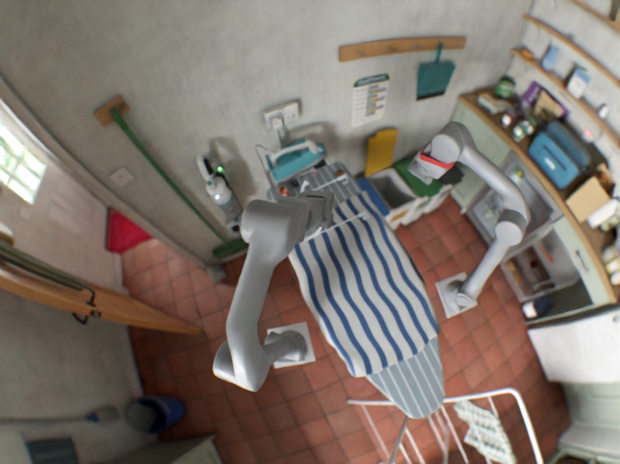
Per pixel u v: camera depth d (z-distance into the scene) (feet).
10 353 1.667
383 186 5.677
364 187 4.860
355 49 2.577
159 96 2.180
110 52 1.484
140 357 4.991
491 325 4.473
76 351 3.283
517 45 3.115
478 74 3.709
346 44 2.530
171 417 3.712
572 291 3.344
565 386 2.931
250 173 3.921
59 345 2.906
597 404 1.633
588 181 2.054
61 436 1.688
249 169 3.833
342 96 3.282
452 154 1.275
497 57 3.363
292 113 3.095
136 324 3.148
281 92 2.861
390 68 3.077
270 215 0.999
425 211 6.022
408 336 2.309
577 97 2.140
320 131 3.750
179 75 2.097
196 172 3.385
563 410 2.670
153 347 5.120
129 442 3.052
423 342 2.248
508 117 3.337
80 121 1.838
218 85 2.420
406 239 5.830
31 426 1.221
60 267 3.590
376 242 2.867
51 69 1.199
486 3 2.161
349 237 2.940
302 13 2.008
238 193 4.209
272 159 3.199
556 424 2.545
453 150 1.251
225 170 3.621
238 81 2.487
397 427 3.783
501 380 3.759
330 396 4.339
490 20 2.489
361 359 2.257
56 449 1.319
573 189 2.731
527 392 3.378
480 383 3.874
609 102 1.656
